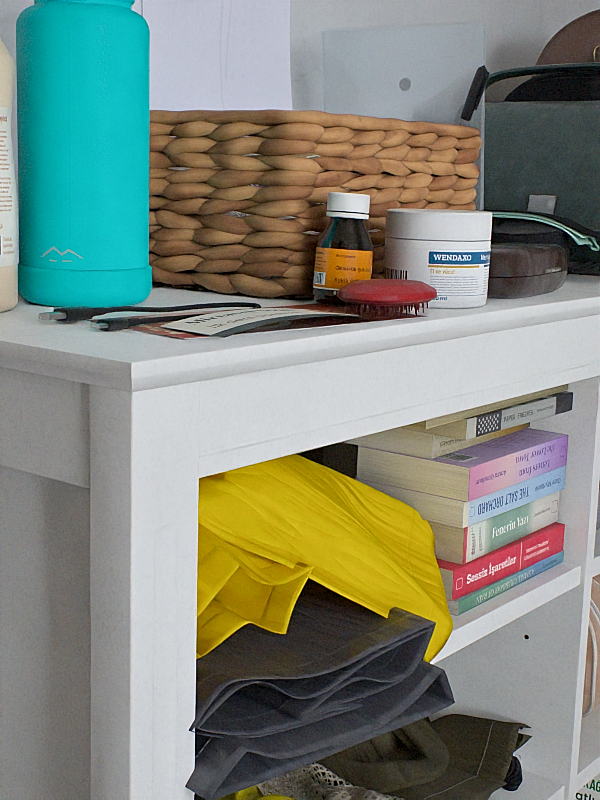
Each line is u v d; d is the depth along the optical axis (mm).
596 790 1419
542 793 1160
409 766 1128
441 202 1067
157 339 691
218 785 699
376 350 797
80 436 673
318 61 1281
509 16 1570
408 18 1396
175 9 1004
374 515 991
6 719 801
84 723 750
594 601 1343
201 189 941
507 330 945
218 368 664
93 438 658
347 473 1298
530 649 1184
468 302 894
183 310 834
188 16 1016
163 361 626
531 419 1051
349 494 974
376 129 964
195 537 688
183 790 711
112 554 660
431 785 1120
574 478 1131
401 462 1023
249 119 905
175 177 951
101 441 654
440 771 1137
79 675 747
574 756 1176
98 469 658
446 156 1056
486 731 1184
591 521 1131
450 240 879
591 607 1330
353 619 855
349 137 932
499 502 1036
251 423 718
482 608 1015
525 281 968
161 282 985
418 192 1025
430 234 879
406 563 965
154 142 957
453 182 1075
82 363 631
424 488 1012
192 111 936
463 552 1004
